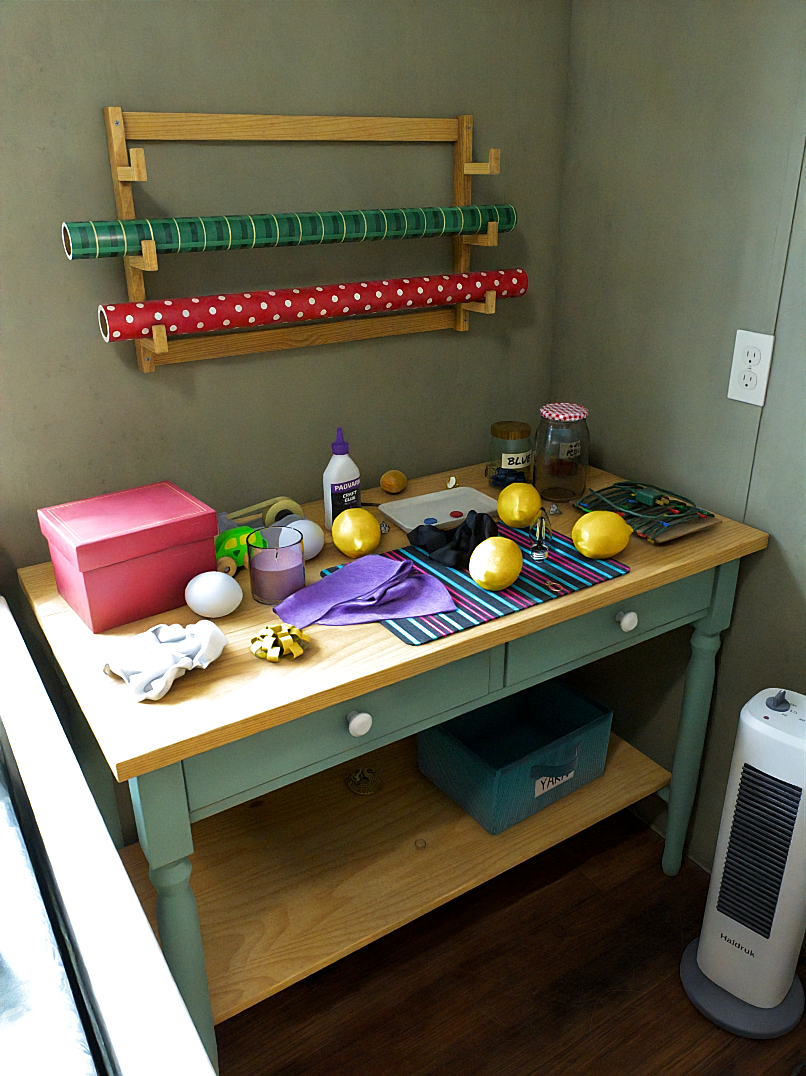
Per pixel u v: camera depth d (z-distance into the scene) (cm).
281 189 135.2
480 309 153.0
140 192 124.2
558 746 154.7
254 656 107.5
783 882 129.6
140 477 138.6
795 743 121.0
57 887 114.2
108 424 132.9
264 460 149.8
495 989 149.0
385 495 159.3
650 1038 140.4
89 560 108.7
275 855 149.2
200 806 100.8
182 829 99.6
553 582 124.9
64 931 120.6
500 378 172.5
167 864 100.5
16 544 131.5
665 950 156.1
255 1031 142.3
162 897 103.5
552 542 138.0
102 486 135.7
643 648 174.3
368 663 105.7
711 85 133.0
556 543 137.6
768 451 139.1
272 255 138.1
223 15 122.2
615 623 132.6
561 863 175.7
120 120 116.7
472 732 175.9
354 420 157.1
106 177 121.1
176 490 125.3
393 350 156.5
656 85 141.4
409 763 171.8
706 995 144.6
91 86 116.3
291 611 116.7
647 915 163.3
